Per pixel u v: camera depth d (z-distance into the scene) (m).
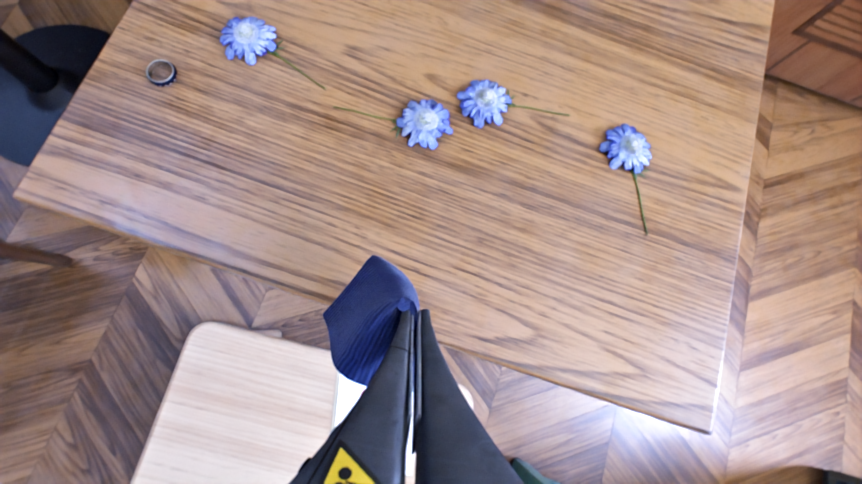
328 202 0.367
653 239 0.391
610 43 0.436
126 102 0.369
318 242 0.358
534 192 0.389
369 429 0.123
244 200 0.360
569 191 0.393
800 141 1.304
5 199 1.024
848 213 1.263
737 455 1.068
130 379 0.965
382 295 0.188
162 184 0.356
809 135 1.312
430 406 0.133
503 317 0.360
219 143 0.369
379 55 0.405
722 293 0.386
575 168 0.399
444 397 0.136
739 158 0.421
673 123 0.422
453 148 0.391
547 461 1.018
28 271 0.993
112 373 0.963
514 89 0.412
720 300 0.384
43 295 0.985
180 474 0.552
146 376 0.969
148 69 0.371
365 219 0.367
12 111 1.049
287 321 1.028
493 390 1.042
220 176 0.362
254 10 0.402
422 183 0.380
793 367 1.136
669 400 0.359
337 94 0.391
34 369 0.949
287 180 0.368
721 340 0.376
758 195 1.245
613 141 0.404
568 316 0.366
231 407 0.575
